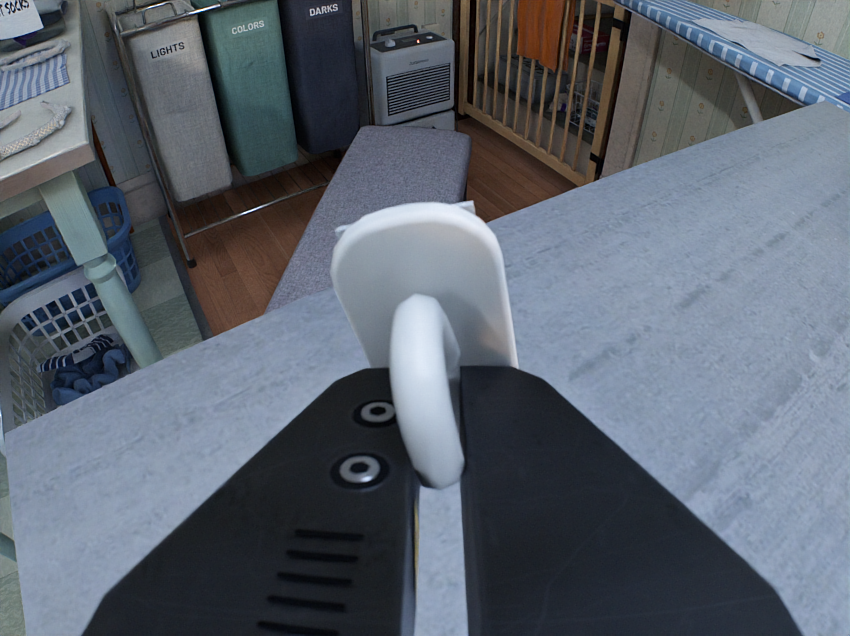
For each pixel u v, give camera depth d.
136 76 1.265
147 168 1.791
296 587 0.053
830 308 0.342
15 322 1.243
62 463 0.260
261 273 1.682
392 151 1.342
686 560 0.054
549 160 1.973
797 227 0.412
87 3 1.309
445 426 0.070
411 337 0.071
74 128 0.554
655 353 0.316
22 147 0.520
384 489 0.069
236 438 0.277
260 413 0.288
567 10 1.560
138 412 0.287
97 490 0.251
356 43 1.803
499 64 2.193
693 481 0.256
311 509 0.065
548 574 0.054
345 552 0.058
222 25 1.298
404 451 0.077
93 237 0.637
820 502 0.240
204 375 0.306
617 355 0.315
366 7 1.461
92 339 1.440
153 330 1.514
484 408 0.087
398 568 0.056
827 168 0.496
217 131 1.503
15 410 1.295
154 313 1.563
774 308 0.342
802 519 0.234
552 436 0.079
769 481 0.252
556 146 2.116
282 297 0.975
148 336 0.802
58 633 0.196
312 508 0.065
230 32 1.322
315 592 0.053
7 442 0.267
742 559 0.053
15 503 0.240
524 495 0.067
